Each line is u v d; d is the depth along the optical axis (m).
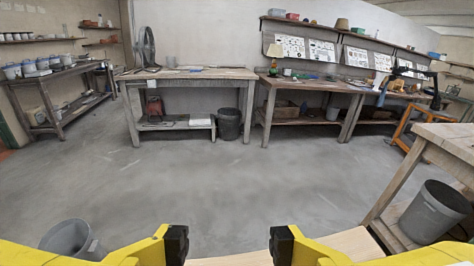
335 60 2.266
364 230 0.412
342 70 2.524
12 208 0.991
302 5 1.973
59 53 2.287
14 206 1.010
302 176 1.707
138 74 1.582
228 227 1.176
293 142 2.297
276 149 2.121
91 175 1.461
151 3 1.688
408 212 0.940
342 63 2.387
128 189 1.382
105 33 3.628
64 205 1.130
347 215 1.291
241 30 2.023
